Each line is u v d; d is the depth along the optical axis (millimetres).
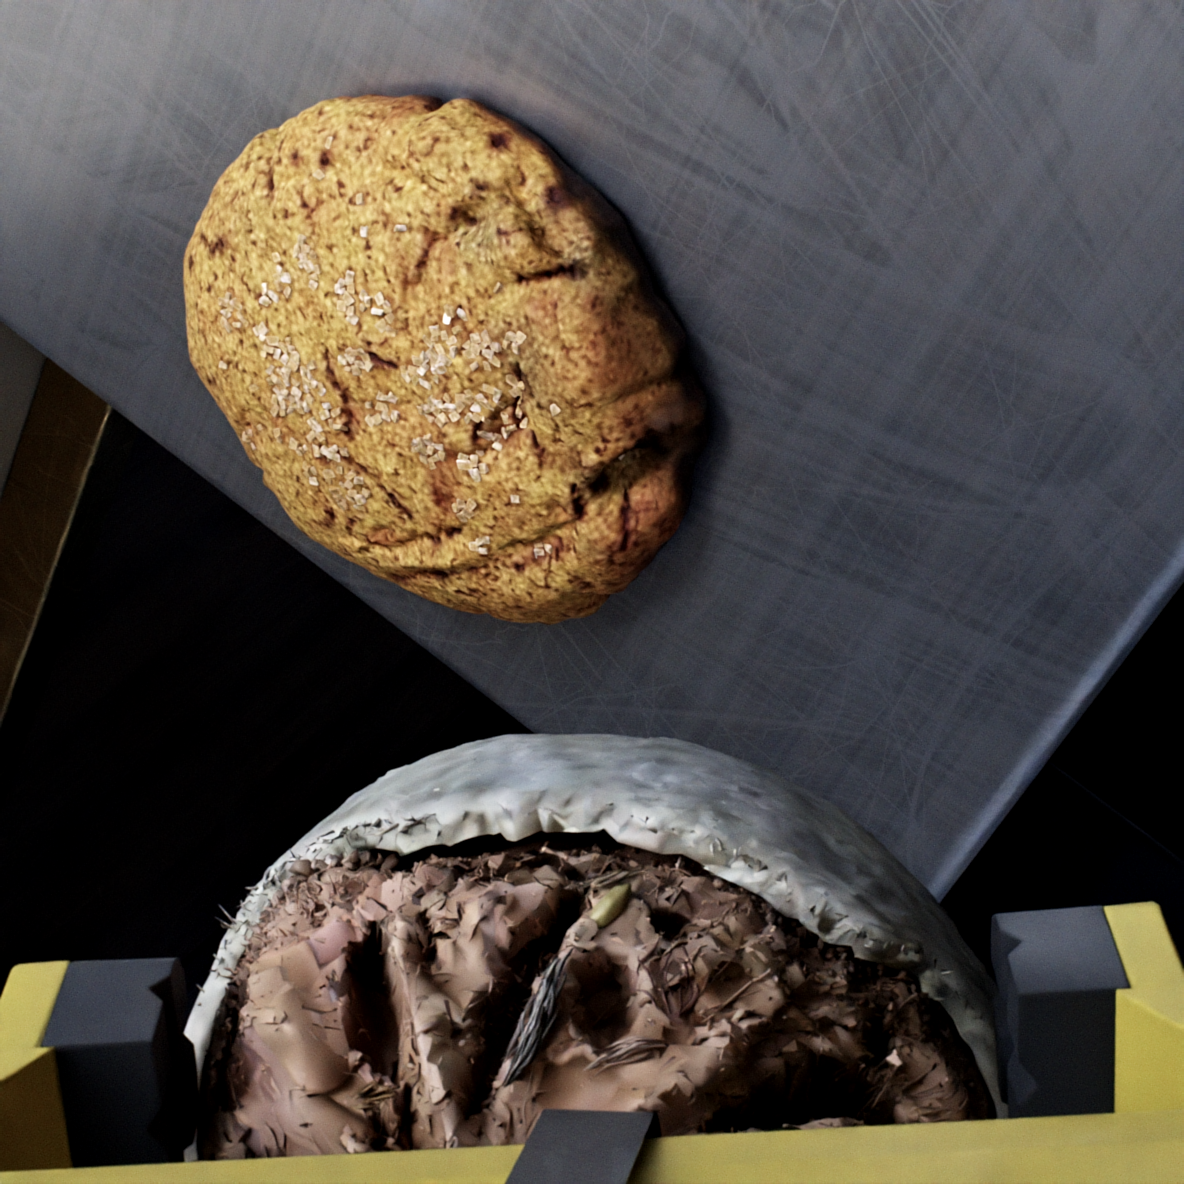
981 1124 202
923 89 350
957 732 396
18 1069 231
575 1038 232
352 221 386
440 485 398
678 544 406
